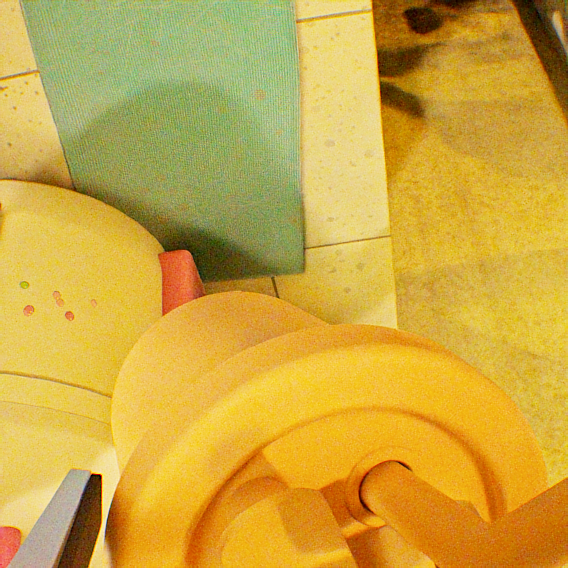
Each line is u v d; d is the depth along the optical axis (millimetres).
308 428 143
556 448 768
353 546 151
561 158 969
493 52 1092
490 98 1042
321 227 619
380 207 607
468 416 147
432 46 1114
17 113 510
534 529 100
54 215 519
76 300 491
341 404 139
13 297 473
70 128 522
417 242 929
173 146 542
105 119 518
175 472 133
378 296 692
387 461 150
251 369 139
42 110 511
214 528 142
